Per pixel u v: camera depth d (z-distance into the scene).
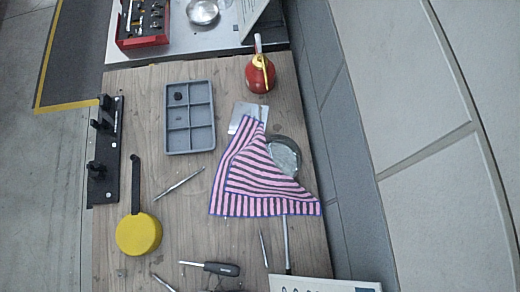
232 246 0.656
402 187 0.312
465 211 0.212
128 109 0.777
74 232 1.522
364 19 0.356
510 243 0.165
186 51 0.839
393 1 0.281
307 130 0.787
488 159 0.184
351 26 0.401
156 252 0.652
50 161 1.663
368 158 0.399
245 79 0.805
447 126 0.226
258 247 0.655
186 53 0.838
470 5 0.179
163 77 0.809
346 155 0.491
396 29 0.285
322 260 0.644
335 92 0.511
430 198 0.260
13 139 1.715
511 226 0.165
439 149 0.240
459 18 0.193
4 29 2.047
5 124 1.753
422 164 0.269
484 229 0.191
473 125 0.195
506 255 0.169
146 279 0.632
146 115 0.770
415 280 0.296
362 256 0.460
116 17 0.890
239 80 0.804
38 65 1.907
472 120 0.196
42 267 1.454
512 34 0.148
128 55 0.837
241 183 0.685
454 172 0.222
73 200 1.583
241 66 0.819
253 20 0.760
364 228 0.441
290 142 0.703
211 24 0.872
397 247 0.335
